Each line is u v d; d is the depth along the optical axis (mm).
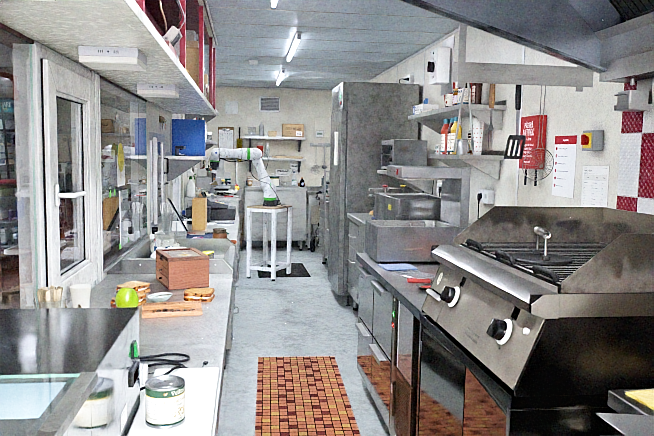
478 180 4143
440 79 2472
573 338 1487
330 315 5291
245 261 7844
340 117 5462
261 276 6887
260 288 6294
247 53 5909
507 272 1738
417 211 3718
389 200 3834
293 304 5652
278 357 4160
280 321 5070
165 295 2484
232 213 5270
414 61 5743
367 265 3333
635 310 1498
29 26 1701
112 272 2975
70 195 2058
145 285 2582
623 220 2189
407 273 3054
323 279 6810
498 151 3802
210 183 6738
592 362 1500
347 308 5543
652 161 2354
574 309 1477
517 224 2279
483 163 3771
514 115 3591
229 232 4492
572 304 1475
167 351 1838
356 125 5426
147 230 4194
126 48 2023
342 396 3509
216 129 8873
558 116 3084
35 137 1946
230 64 6668
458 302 1985
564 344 1485
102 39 1881
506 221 2272
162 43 1992
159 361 1749
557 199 3089
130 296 2139
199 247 3739
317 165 9110
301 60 6286
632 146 2477
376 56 5939
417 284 2721
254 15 4272
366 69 6852
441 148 4130
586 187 2823
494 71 2467
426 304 2238
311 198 8806
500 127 3761
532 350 1481
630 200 2488
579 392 1504
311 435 3014
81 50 2006
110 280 2825
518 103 2524
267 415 3234
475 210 4193
